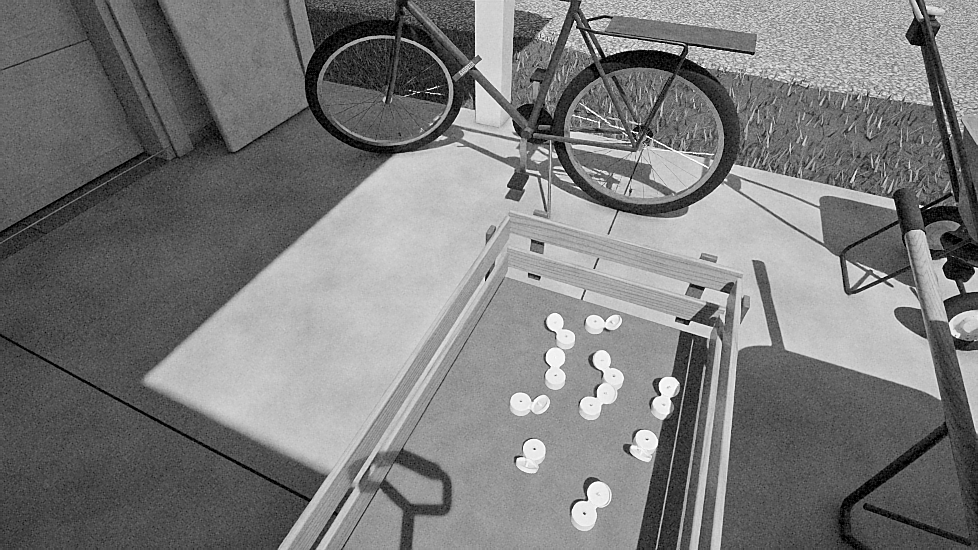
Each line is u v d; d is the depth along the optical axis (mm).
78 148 2081
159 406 1359
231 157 2346
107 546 1092
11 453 1248
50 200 2041
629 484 853
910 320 1619
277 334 1554
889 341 1553
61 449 1260
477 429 928
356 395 1395
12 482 1192
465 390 990
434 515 812
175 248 1854
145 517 1141
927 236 1800
